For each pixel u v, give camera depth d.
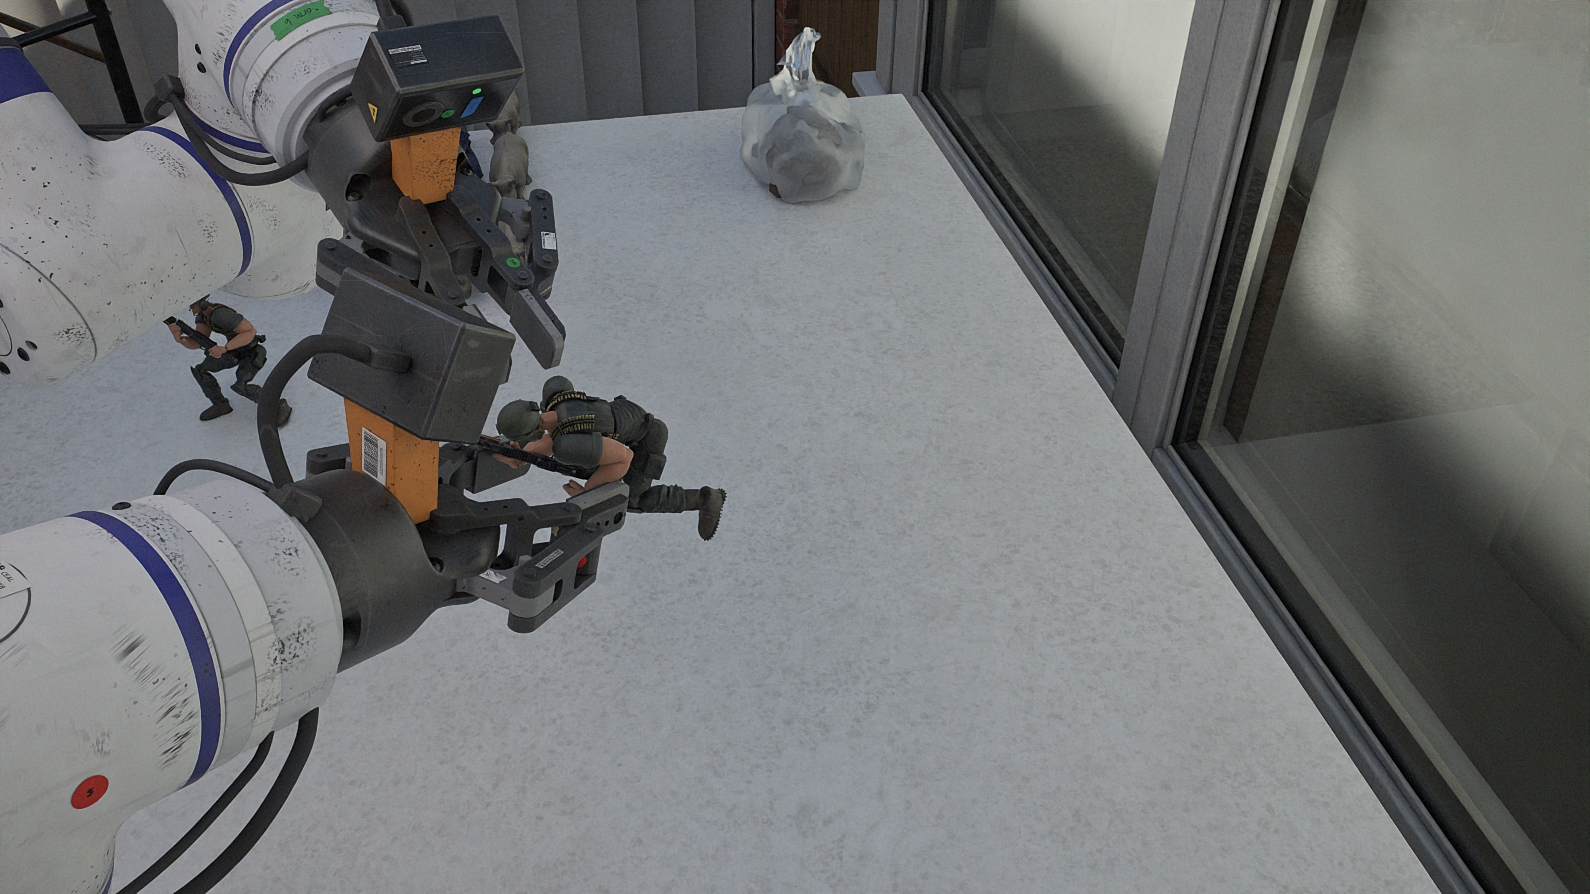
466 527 0.536
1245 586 1.338
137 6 2.953
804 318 1.251
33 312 0.670
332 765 0.843
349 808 0.818
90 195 0.700
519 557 0.559
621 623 0.943
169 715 0.403
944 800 0.829
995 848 0.803
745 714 0.881
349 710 0.878
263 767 0.841
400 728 0.867
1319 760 0.857
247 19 0.676
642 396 1.152
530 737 0.863
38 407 1.129
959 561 0.997
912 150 1.526
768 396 1.155
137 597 0.402
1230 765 0.853
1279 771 0.850
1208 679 0.910
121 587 0.400
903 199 1.434
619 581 0.976
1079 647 0.931
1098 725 0.877
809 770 0.846
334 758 0.848
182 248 0.733
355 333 0.493
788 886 0.781
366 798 0.824
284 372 0.448
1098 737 0.869
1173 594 0.973
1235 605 0.965
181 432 1.105
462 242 0.660
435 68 0.591
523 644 0.926
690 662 0.915
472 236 0.664
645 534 1.016
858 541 1.013
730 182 1.459
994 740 0.866
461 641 0.928
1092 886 0.783
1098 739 0.868
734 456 1.090
